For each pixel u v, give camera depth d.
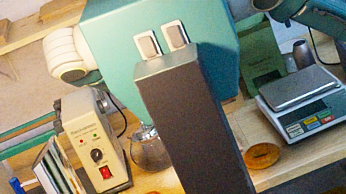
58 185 1.798
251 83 2.194
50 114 2.046
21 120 2.362
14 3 2.199
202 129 1.329
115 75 1.393
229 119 2.147
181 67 1.271
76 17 1.968
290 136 1.847
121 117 2.395
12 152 1.927
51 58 1.458
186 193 1.396
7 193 2.032
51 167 1.776
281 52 2.327
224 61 1.379
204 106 1.307
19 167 2.421
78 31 1.450
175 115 1.316
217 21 1.341
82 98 1.998
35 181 1.842
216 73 1.391
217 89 1.407
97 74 1.542
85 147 1.921
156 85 1.288
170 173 1.990
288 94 1.951
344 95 1.892
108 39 1.358
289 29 2.356
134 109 1.427
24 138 2.390
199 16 1.337
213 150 1.350
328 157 1.772
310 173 1.814
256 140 1.969
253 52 2.151
